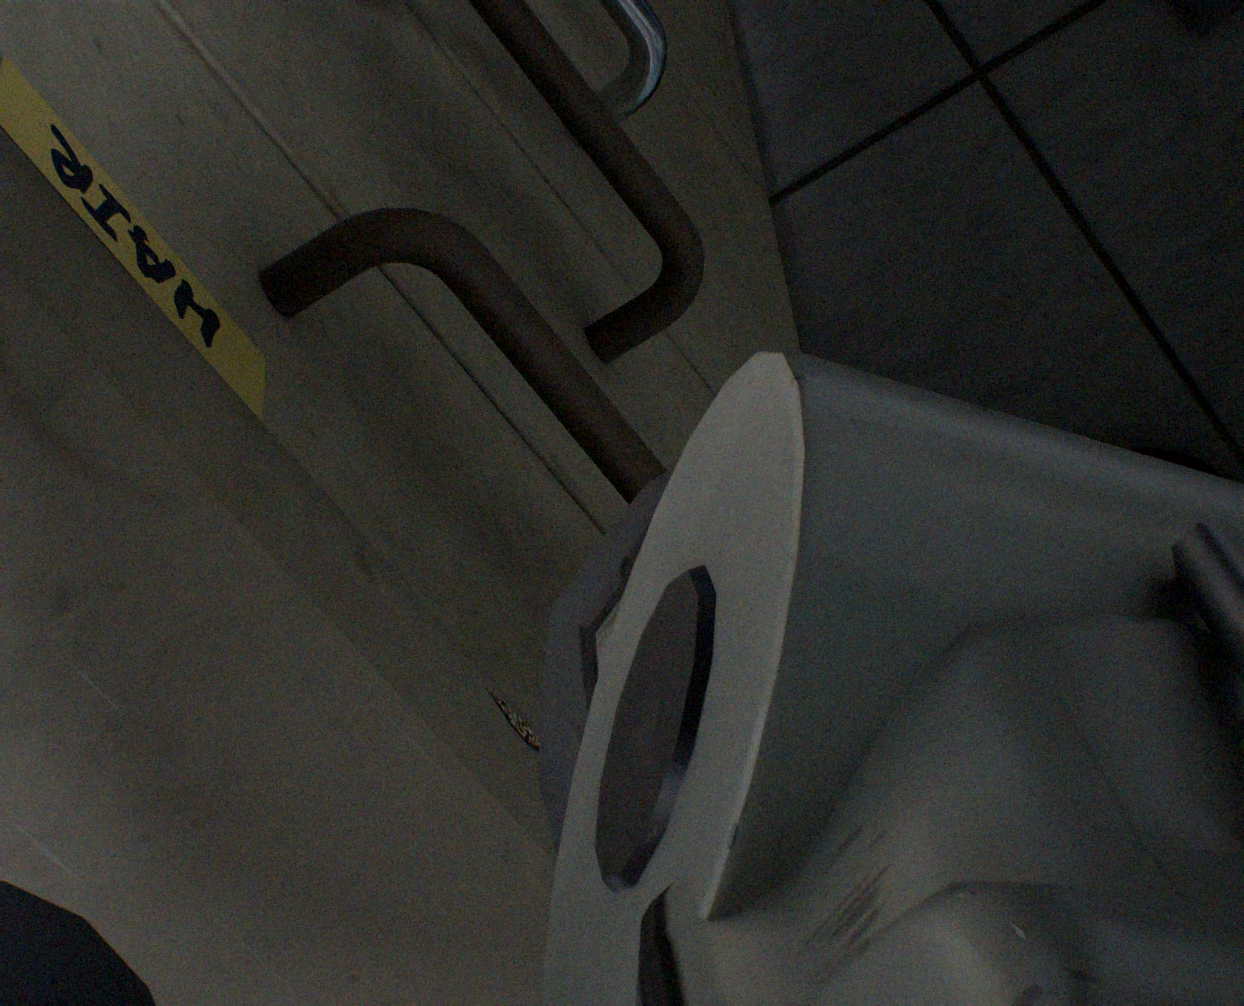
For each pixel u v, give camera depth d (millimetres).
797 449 100
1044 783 90
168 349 517
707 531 109
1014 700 94
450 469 670
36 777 538
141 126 615
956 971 67
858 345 1559
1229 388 1588
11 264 487
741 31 1459
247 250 631
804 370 104
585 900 112
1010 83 1484
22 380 494
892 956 72
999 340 1563
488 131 825
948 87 1483
